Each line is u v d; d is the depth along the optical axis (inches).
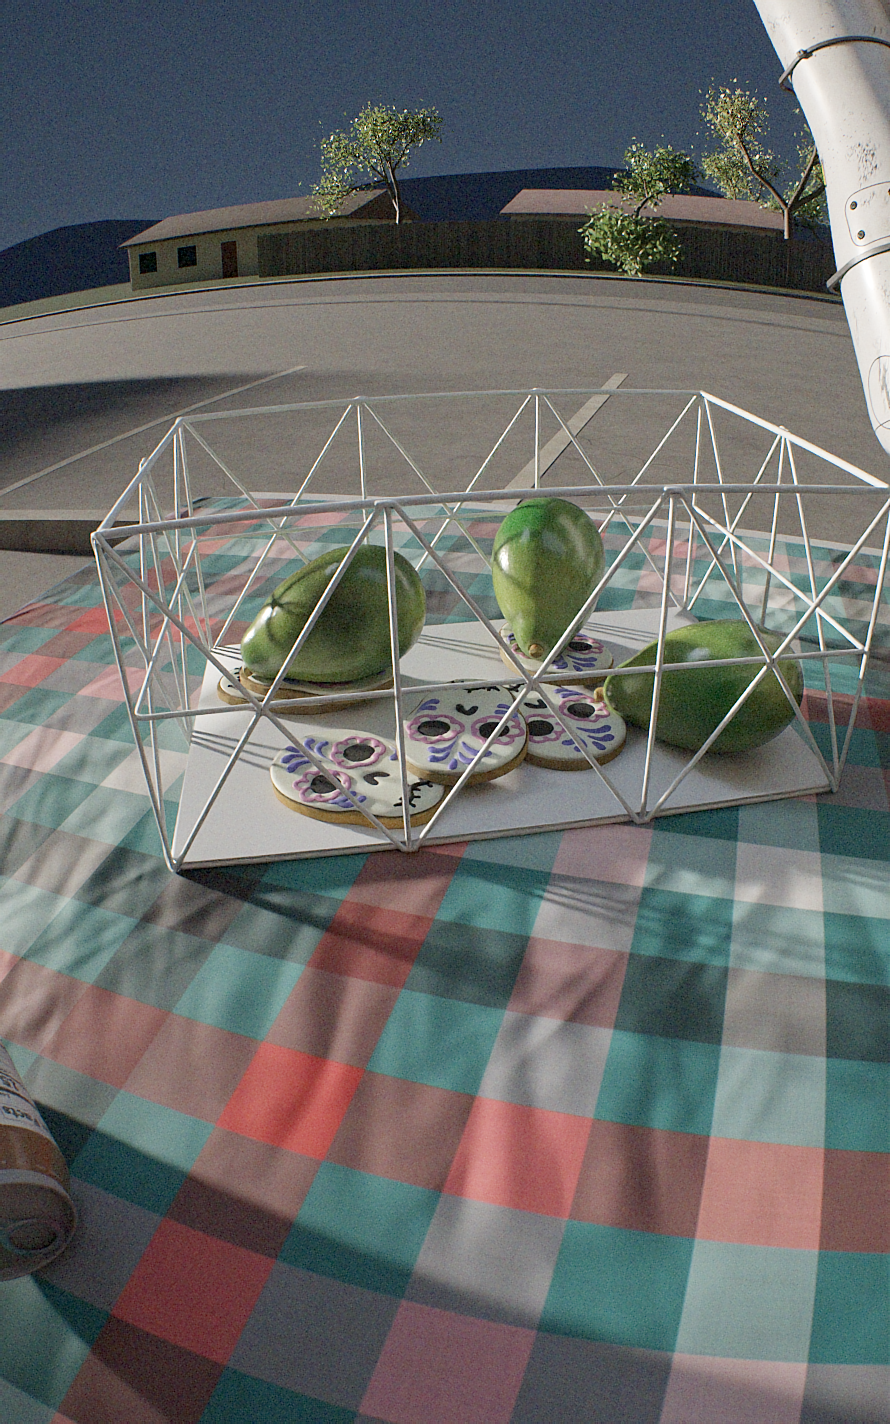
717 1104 11.45
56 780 18.49
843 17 16.40
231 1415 7.36
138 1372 7.69
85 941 14.22
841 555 30.49
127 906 15.06
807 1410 7.20
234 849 16.19
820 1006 12.90
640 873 15.90
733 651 16.92
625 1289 9.02
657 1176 10.48
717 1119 11.22
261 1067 12.13
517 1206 10.17
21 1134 8.53
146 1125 11.04
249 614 25.97
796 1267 9.02
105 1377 7.54
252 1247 9.50
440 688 14.87
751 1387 7.62
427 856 16.41
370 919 14.95
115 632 13.21
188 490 21.08
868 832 16.67
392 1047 12.54
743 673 16.73
